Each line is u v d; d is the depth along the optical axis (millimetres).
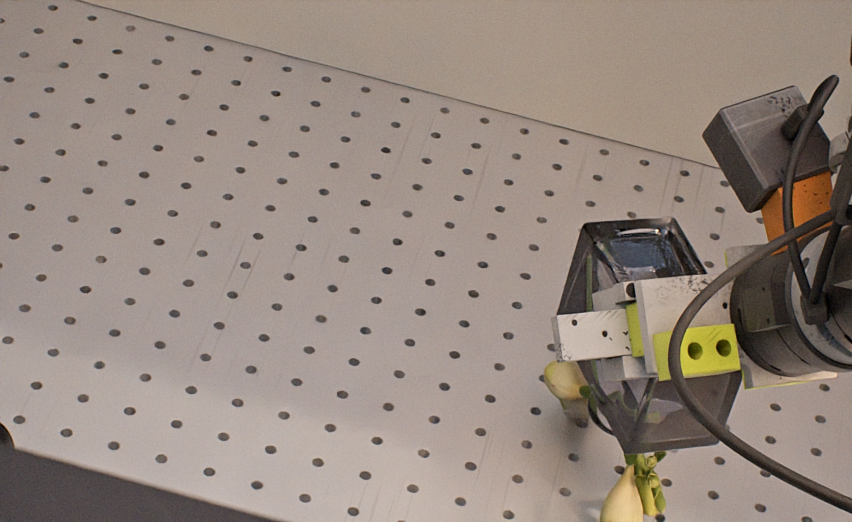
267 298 1213
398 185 1297
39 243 1217
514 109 1358
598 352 951
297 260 1238
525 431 1168
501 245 1272
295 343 1191
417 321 1217
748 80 1305
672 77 1316
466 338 1213
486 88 1352
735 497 1156
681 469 1165
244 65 1357
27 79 1317
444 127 1342
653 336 939
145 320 1187
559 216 1298
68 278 1201
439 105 1357
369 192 1289
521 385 1193
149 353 1169
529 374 1200
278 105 1334
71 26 1360
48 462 216
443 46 1339
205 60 1355
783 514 1153
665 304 945
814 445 1192
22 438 1114
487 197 1301
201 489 1107
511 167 1324
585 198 1314
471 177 1312
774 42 1283
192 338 1182
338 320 1208
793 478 654
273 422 1147
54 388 1141
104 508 213
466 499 1128
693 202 1326
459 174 1313
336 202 1278
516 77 1342
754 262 802
